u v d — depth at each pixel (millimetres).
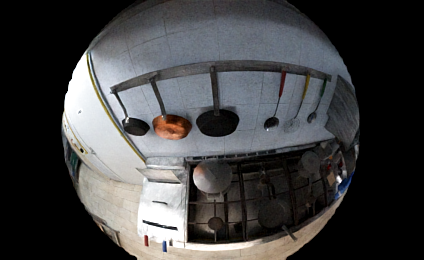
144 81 544
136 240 1049
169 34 394
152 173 835
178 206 788
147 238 537
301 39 357
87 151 1120
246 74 540
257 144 930
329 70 428
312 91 569
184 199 828
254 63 494
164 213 746
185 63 501
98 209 1266
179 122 650
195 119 743
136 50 422
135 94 598
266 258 771
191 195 941
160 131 692
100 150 1050
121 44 375
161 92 603
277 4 236
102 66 427
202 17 347
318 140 937
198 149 963
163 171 795
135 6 152
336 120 543
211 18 352
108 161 1235
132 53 428
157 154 1025
